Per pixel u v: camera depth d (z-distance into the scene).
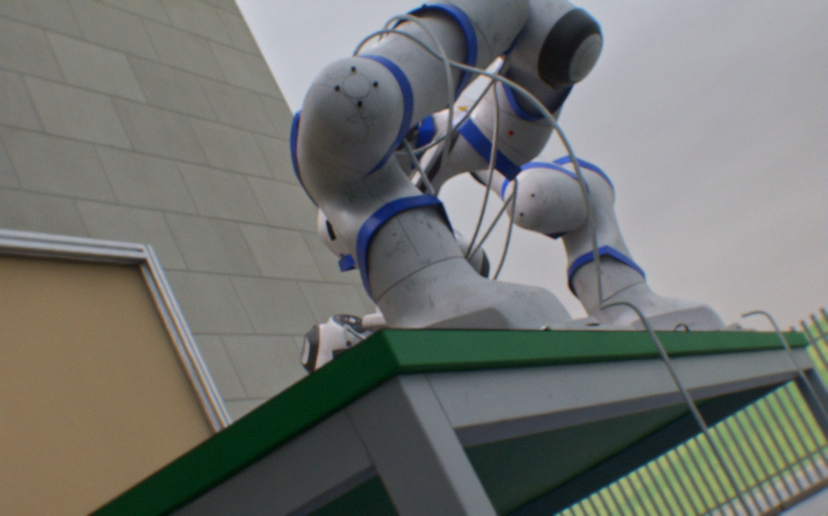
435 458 0.900
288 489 0.945
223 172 4.263
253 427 0.948
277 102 4.968
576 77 1.685
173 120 4.162
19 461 2.511
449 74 1.486
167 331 3.218
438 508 0.897
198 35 4.688
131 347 3.059
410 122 1.505
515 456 1.785
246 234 4.162
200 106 4.385
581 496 2.748
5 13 3.627
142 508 0.985
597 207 2.228
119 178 3.685
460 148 1.820
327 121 1.433
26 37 3.657
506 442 1.589
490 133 1.806
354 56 1.537
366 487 1.364
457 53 1.555
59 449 2.636
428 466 0.902
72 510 2.565
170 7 4.614
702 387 1.669
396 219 1.462
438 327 1.408
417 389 0.932
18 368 2.665
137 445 2.870
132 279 3.222
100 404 2.838
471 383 1.022
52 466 2.588
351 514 1.510
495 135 1.744
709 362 1.778
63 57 3.779
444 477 0.896
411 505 0.905
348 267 2.360
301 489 0.941
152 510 0.981
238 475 0.963
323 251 4.583
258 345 3.840
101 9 4.150
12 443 2.523
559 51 1.651
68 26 3.904
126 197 3.662
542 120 1.799
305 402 0.932
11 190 3.203
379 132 1.448
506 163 1.823
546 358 1.174
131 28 4.261
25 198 3.237
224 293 3.838
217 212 4.077
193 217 3.930
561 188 2.151
